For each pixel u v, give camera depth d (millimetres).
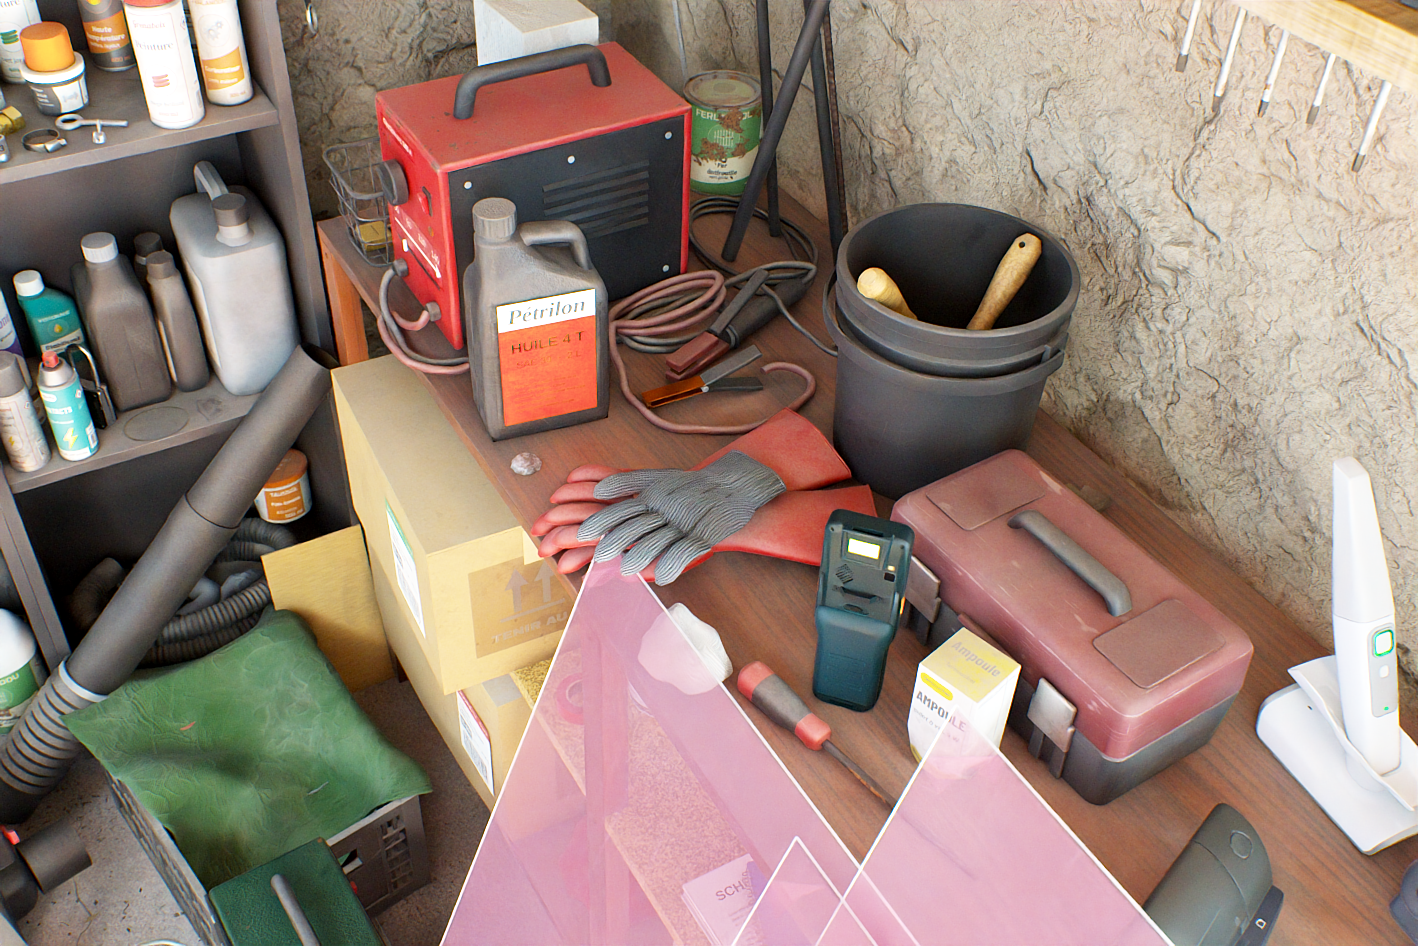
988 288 1456
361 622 2320
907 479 1455
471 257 1574
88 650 2052
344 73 2185
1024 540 1256
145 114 1777
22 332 2094
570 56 1583
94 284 1908
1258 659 1333
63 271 2071
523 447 1530
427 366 1609
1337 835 1189
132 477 2335
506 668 1674
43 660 2299
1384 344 1235
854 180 1879
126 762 1989
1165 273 1444
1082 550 1222
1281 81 1248
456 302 1596
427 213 1546
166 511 2408
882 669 1246
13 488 1920
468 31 2236
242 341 2007
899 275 1525
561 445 1535
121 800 2101
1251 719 1279
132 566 2399
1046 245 1445
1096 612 1193
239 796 2003
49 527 2311
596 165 1586
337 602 2284
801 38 1579
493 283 1418
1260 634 1357
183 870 1870
